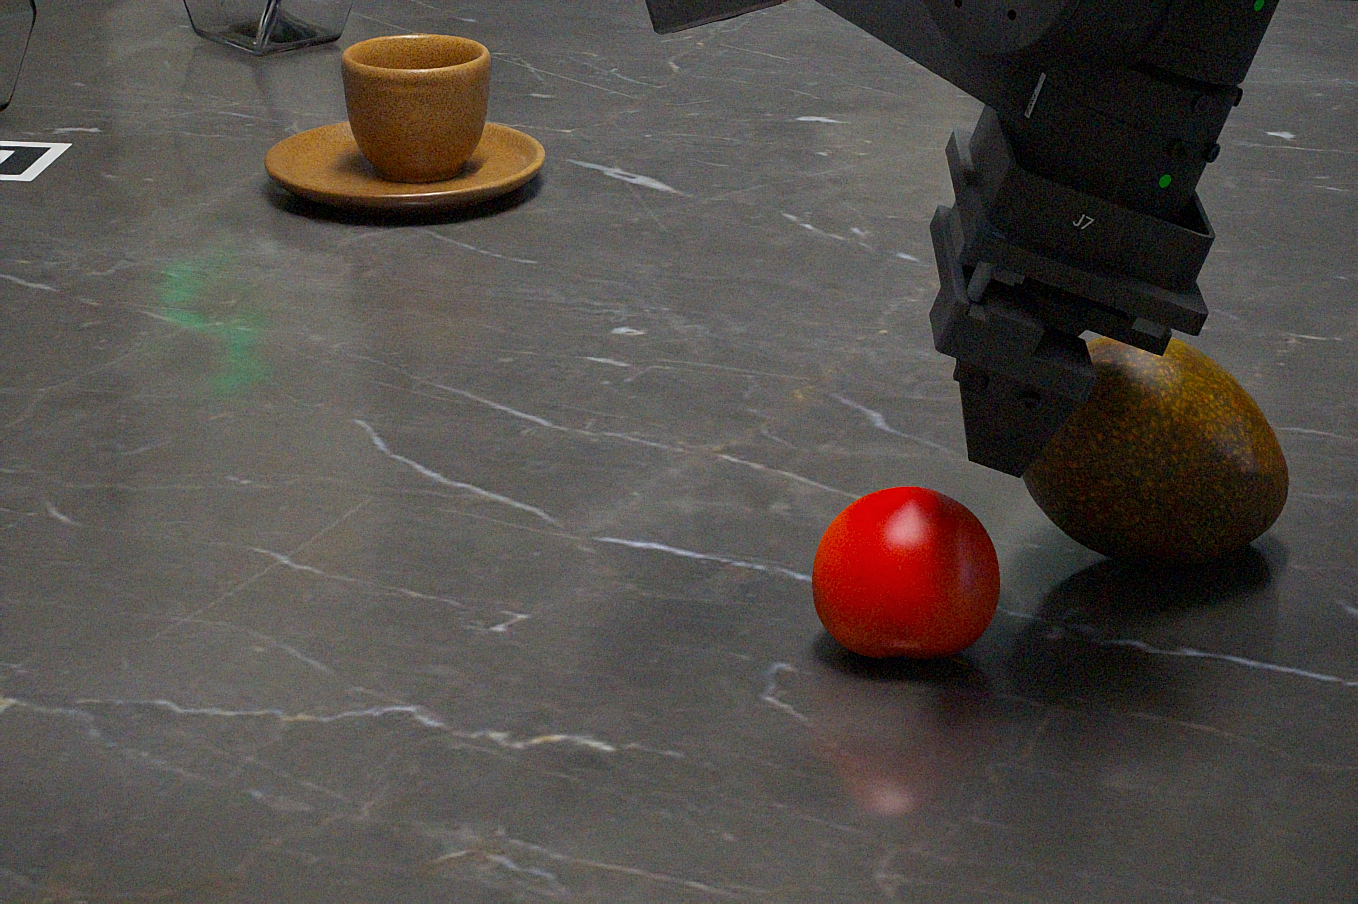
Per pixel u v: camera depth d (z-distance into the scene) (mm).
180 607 1033
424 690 977
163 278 1338
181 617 1026
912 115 1564
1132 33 877
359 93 1417
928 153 1504
